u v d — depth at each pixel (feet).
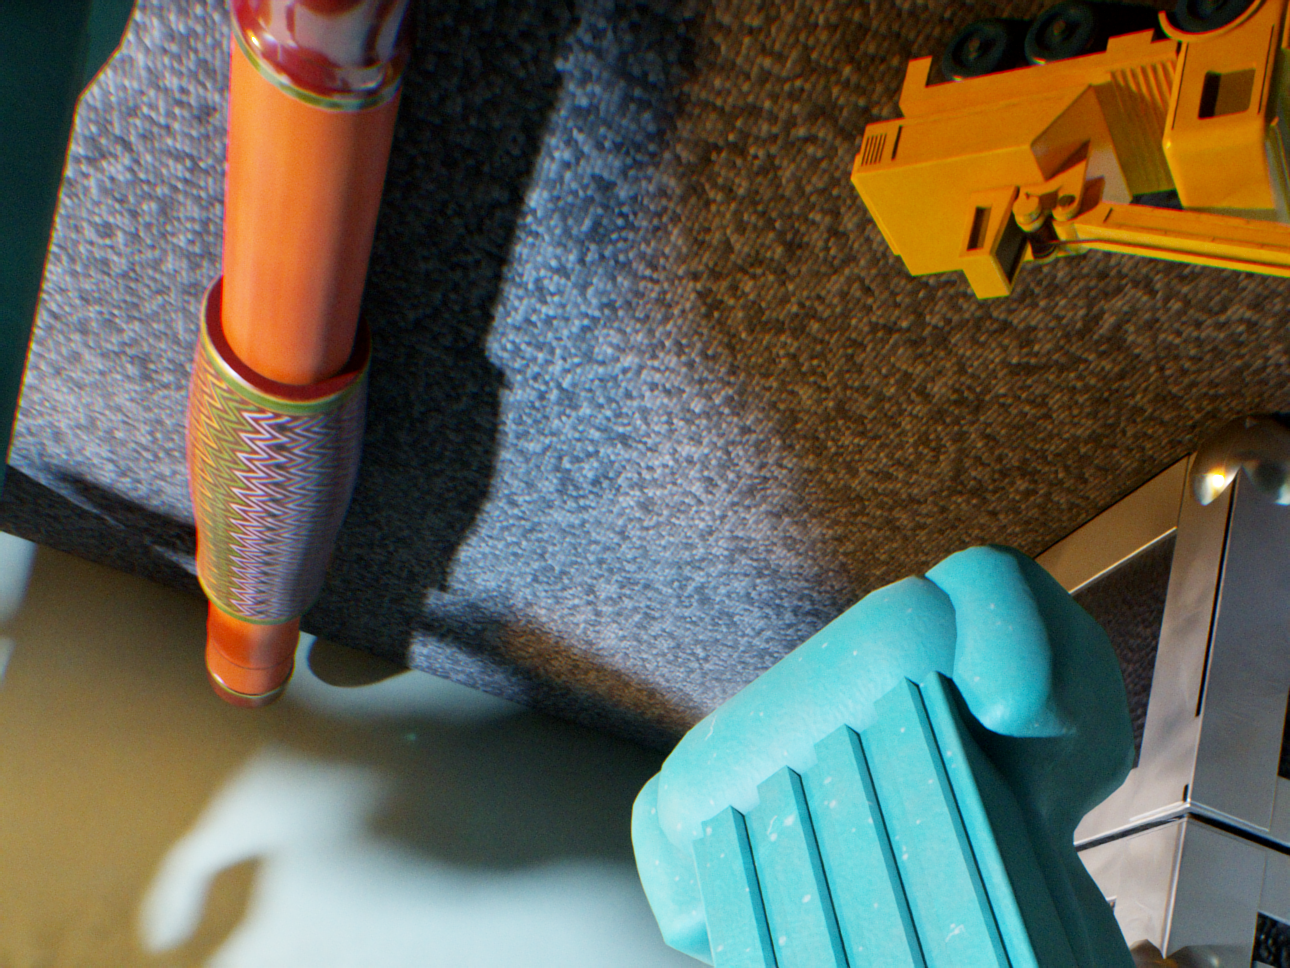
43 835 1.755
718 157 0.931
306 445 1.156
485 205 1.020
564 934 1.988
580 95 0.904
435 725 1.961
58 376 1.374
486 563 1.582
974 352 1.068
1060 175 0.773
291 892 1.857
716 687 1.792
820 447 1.231
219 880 1.825
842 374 1.126
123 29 0.188
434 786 1.948
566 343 1.160
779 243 0.997
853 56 0.833
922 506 1.289
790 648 1.637
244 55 0.806
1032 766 0.304
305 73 0.797
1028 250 0.827
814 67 0.847
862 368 1.114
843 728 0.310
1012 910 0.269
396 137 0.972
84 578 1.816
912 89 0.796
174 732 1.830
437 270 1.102
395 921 1.902
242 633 1.565
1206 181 0.728
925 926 0.280
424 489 1.446
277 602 1.456
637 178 0.964
